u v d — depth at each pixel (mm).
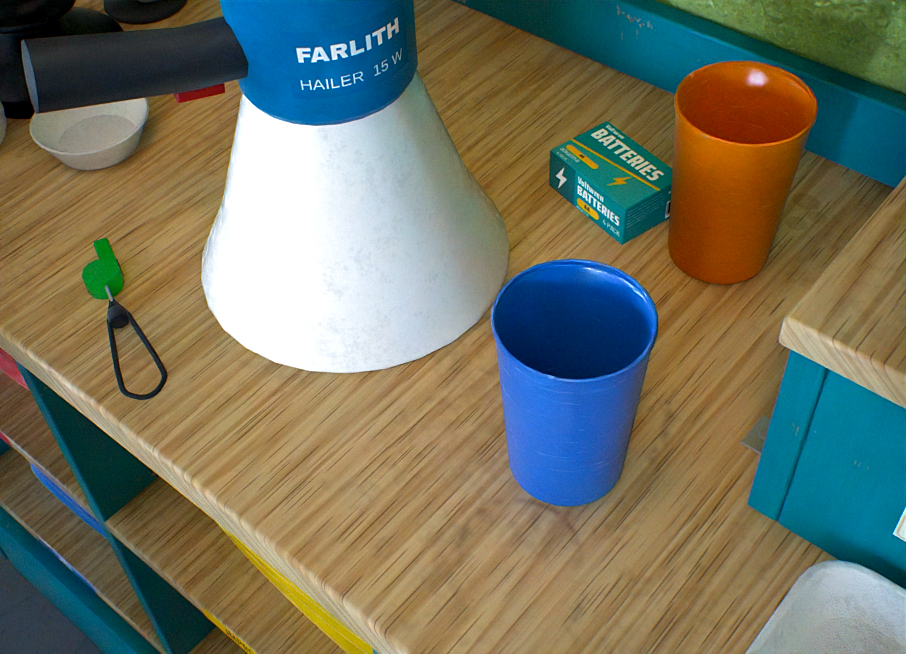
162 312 704
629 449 616
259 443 632
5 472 1363
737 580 560
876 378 462
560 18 852
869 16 702
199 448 632
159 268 731
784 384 510
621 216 705
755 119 673
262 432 637
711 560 568
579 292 564
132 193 782
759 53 753
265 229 635
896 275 490
